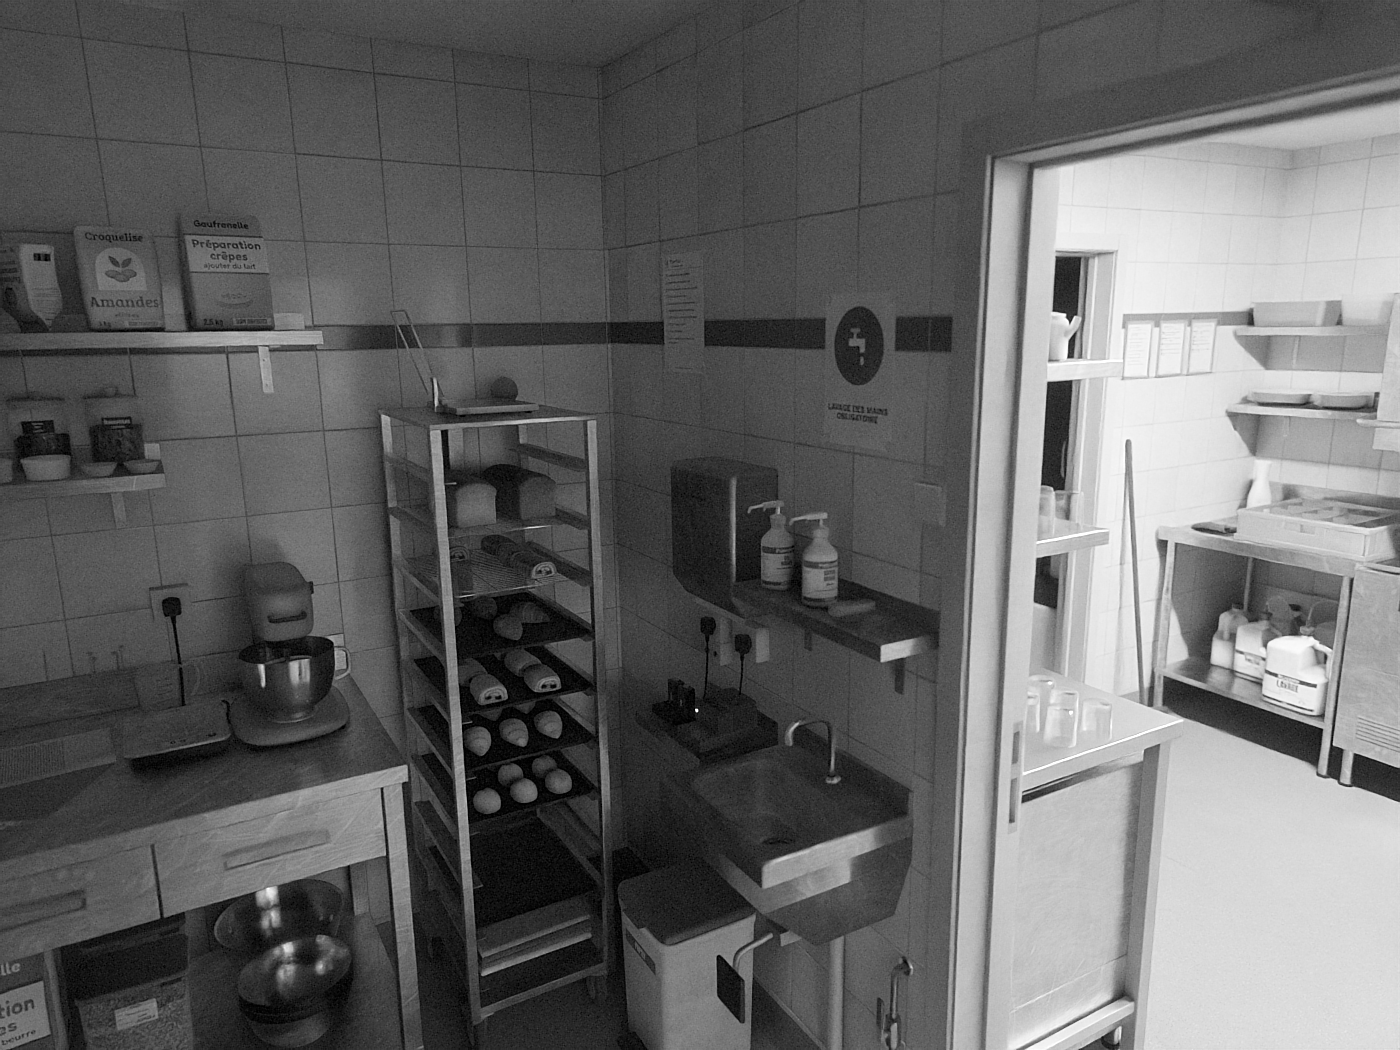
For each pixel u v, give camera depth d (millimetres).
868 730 1995
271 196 2341
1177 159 3954
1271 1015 2556
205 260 2152
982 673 1746
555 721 2466
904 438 1794
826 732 2127
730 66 2144
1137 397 4097
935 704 1808
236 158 2291
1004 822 1833
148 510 2329
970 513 1667
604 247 2787
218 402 2362
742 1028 2405
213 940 2586
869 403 1867
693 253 2375
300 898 2615
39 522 2225
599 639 2353
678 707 2426
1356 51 1081
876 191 1782
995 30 1508
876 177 1778
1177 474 4333
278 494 2466
